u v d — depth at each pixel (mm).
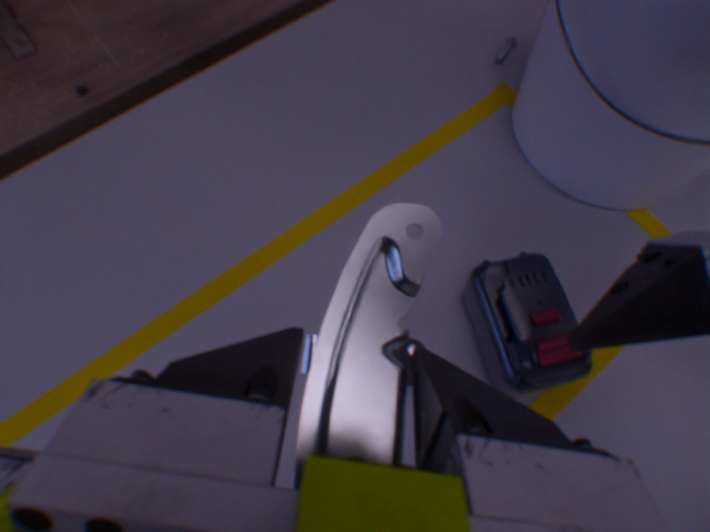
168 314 465
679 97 368
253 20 690
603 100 397
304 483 84
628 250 510
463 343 465
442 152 550
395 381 165
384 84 586
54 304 465
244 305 472
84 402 103
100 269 481
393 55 605
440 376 154
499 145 557
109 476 89
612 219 524
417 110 572
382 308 171
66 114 615
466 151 552
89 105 622
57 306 465
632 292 211
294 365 141
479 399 141
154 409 105
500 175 541
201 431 102
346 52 604
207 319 465
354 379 164
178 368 125
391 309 172
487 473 106
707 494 419
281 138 550
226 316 467
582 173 493
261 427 106
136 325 460
